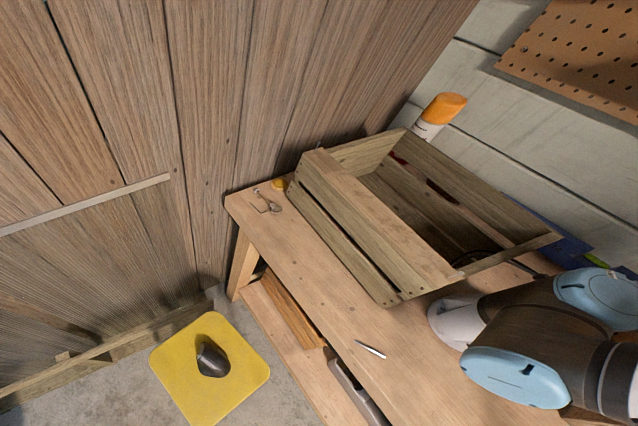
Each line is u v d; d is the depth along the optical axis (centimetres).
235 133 55.6
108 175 51.3
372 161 63.2
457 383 43.9
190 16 34.5
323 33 44.4
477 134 61.8
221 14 35.8
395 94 66.8
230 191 73.6
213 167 62.0
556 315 30.7
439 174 54.1
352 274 54.9
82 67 34.5
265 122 56.5
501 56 51.6
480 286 52.2
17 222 51.5
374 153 60.3
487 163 62.6
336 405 97.7
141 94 40.6
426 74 65.3
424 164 56.0
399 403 42.9
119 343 92.9
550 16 44.8
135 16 32.2
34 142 40.1
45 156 42.7
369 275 49.3
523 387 29.3
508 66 51.4
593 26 41.7
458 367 45.1
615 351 25.0
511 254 40.5
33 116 37.0
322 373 103.4
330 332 50.4
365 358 46.6
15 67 31.7
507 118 56.3
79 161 46.1
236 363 70.0
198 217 78.5
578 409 40.3
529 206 59.5
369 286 50.5
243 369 69.2
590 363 25.6
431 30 53.6
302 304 55.8
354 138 76.7
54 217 54.0
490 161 61.9
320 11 41.0
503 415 41.4
